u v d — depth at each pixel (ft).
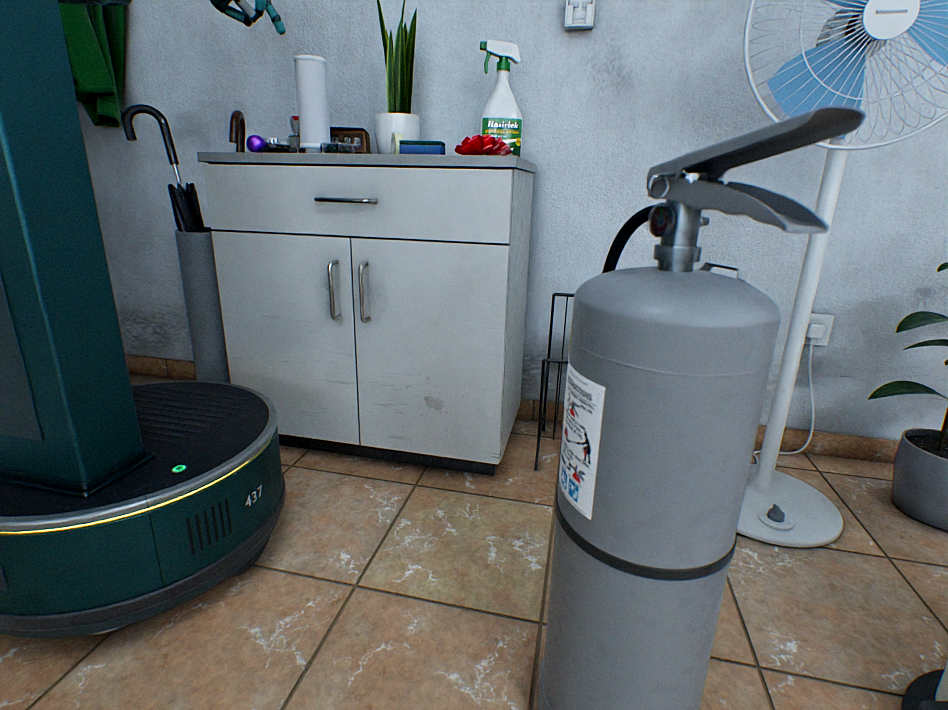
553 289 4.809
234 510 2.837
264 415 3.340
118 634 2.659
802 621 2.848
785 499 3.780
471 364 3.780
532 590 3.019
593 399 1.664
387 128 4.143
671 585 1.687
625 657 1.804
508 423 4.304
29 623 2.408
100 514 2.345
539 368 5.068
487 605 2.903
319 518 3.616
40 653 2.543
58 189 2.204
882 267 4.155
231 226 3.895
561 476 1.943
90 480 2.471
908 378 4.349
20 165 2.050
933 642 2.734
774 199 1.381
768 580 3.143
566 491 1.883
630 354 1.524
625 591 1.732
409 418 4.033
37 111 2.093
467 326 3.700
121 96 5.158
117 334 2.547
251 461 2.928
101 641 2.623
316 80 3.763
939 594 3.067
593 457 1.703
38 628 2.418
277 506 3.271
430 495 3.917
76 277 2.317
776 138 1.362
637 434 1.570
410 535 3.465
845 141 3.110
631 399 1.554
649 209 1.784
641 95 4.185
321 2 4.532
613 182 4.423
